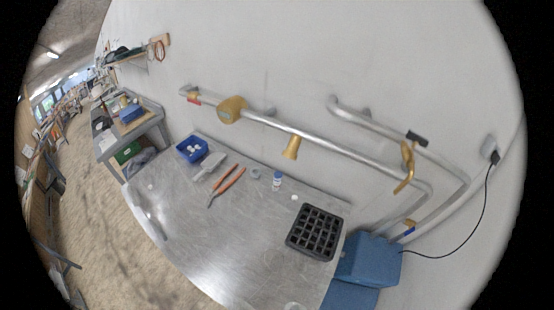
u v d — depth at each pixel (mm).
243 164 677
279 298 290
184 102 762
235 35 400
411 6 134
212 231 435
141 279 640
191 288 742
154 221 413
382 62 261
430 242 343
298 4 270
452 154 236
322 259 363
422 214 390
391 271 364
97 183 1182
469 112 153
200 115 748
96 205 963
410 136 207
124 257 719
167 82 745
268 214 507
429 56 178
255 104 530
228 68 492
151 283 653
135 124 808
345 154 364
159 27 513
